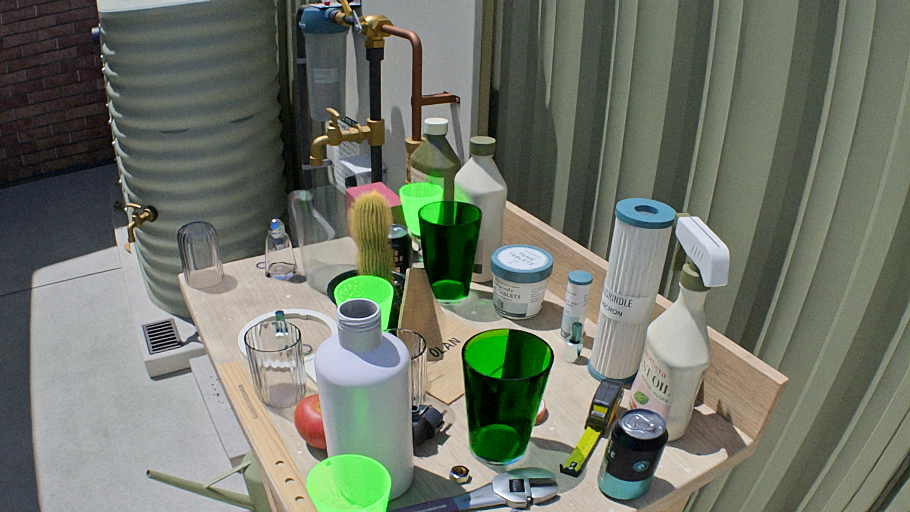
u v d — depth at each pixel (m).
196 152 1.930
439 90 1.294
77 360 2.073
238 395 0.769
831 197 0.706
